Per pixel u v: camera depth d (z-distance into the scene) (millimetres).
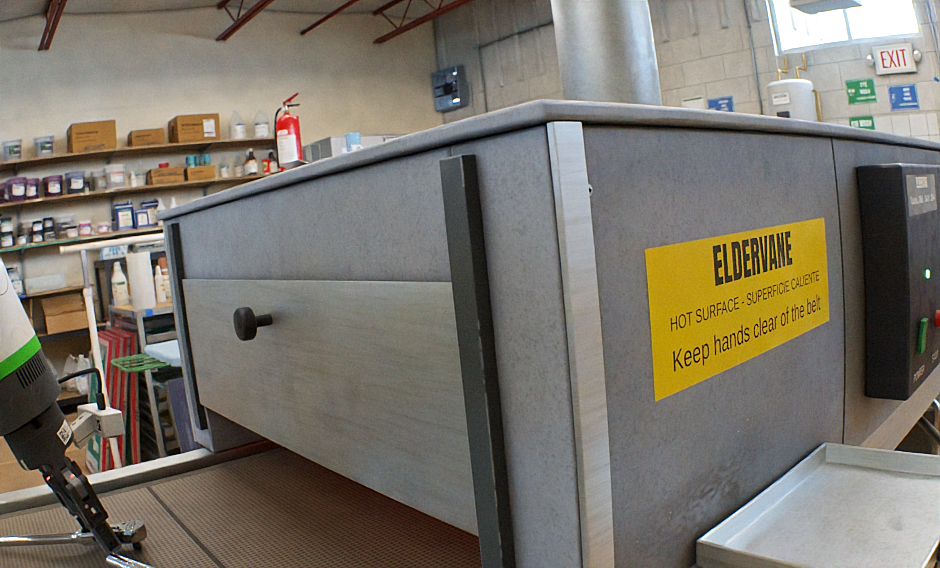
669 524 482
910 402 995
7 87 5188
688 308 486
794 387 599
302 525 762
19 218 5339
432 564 645
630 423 450
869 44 4191
